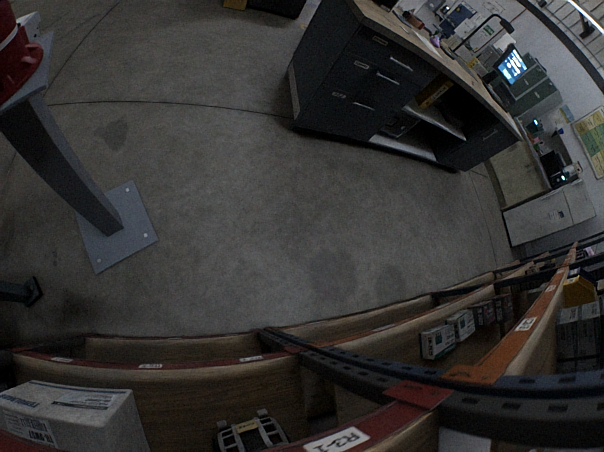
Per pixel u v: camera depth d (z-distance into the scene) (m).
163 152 1.164
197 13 1.690
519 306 1.176
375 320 1.216
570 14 1.248
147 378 0.377
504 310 0.836
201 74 1.451
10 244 0.595
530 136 2.399
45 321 0.613
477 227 2.357
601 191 1.636
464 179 2.589
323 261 1.364
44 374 0.247
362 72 1.086
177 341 0.799
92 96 1.034
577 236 2.031
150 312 0.895
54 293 0.684
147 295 0.915
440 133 2.073
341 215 1.532
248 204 1.287
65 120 0.912
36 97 0.247
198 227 1.129
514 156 2.638
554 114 2.219
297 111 1.470
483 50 3.180
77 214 0.843
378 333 0.657
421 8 4.335
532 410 0.101
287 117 1.635
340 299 1.327
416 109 1.505
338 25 0.987
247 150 1.400
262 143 1.464
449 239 1.996
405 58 0.989
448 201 2.206
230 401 0.435
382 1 1.019
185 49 1.470
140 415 0.332
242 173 1.334
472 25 3.116
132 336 0.818
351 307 1.338
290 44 2.033
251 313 1.099
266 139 1.488
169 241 1.042
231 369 0.466
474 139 1.743
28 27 0.563
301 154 1.565
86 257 0.823
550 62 2.014
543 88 2.053
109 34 1.200
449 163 2.169
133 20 1.347
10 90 0.145
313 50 1.264
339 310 1.300
